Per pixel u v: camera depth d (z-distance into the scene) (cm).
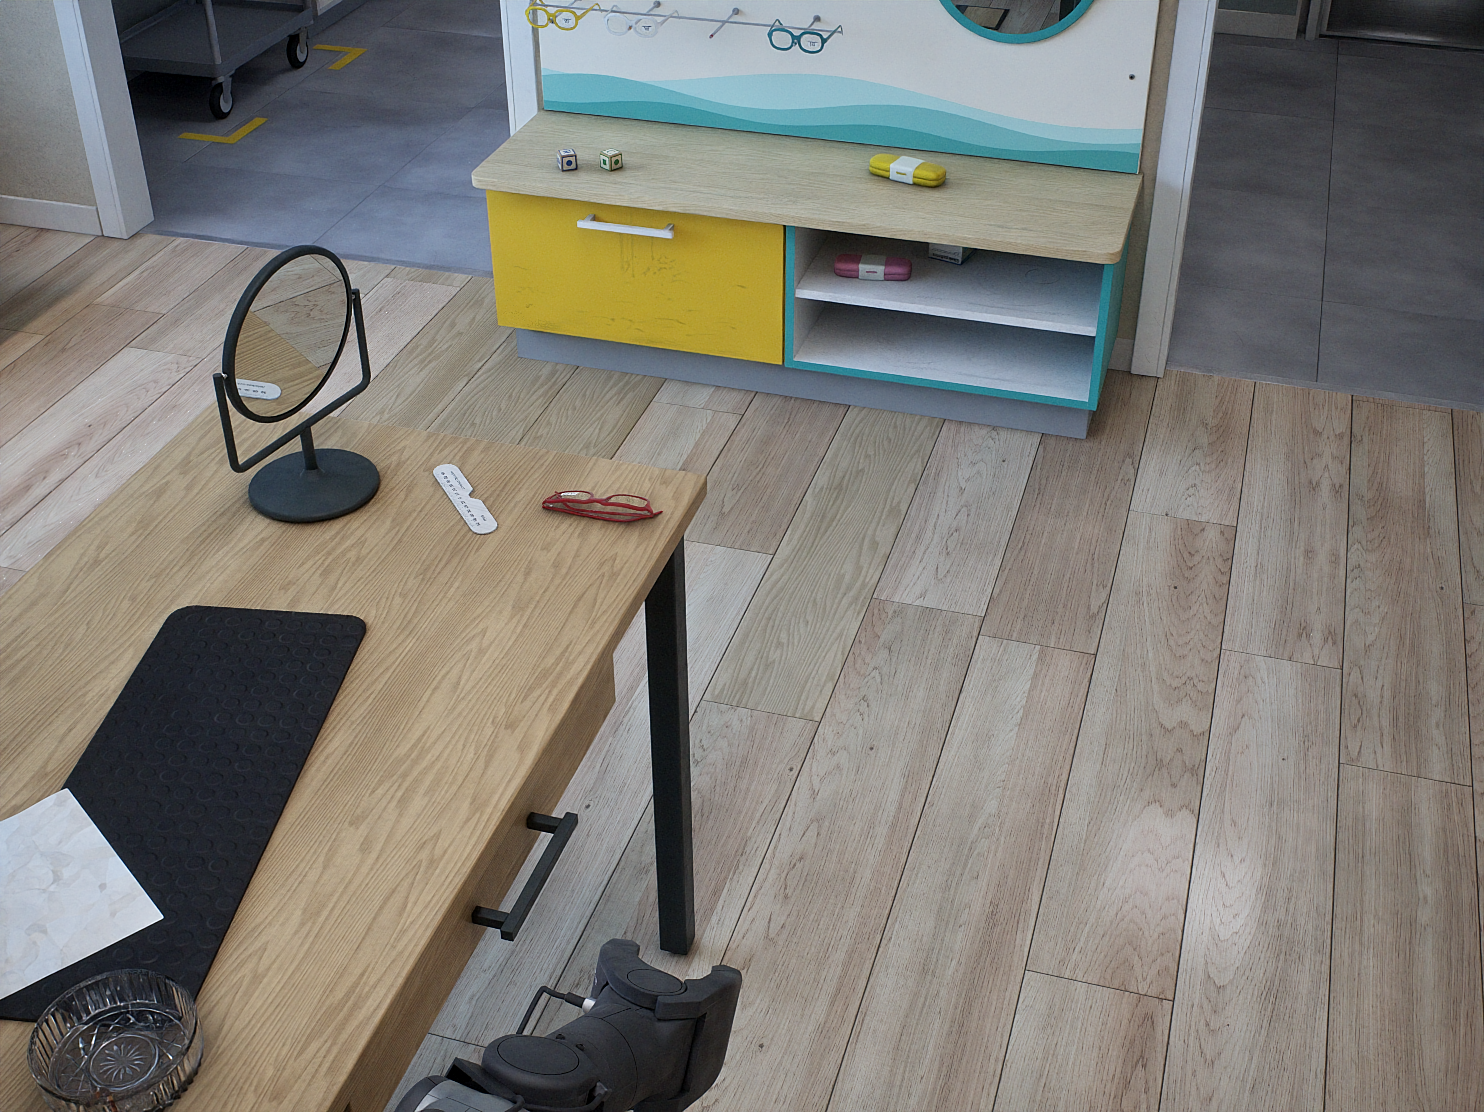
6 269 427.3
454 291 415.5
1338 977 240.8
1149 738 282.3
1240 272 422.7
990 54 349.4
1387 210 452.9
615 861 260.1
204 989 142.3
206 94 526.3
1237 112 510.4
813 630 306.3
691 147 366.9
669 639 213.1
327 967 144.3
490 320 403.2
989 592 315.3
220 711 170.7
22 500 341.6
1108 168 355.1
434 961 151.0
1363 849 261.2
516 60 382.9
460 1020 235.5
